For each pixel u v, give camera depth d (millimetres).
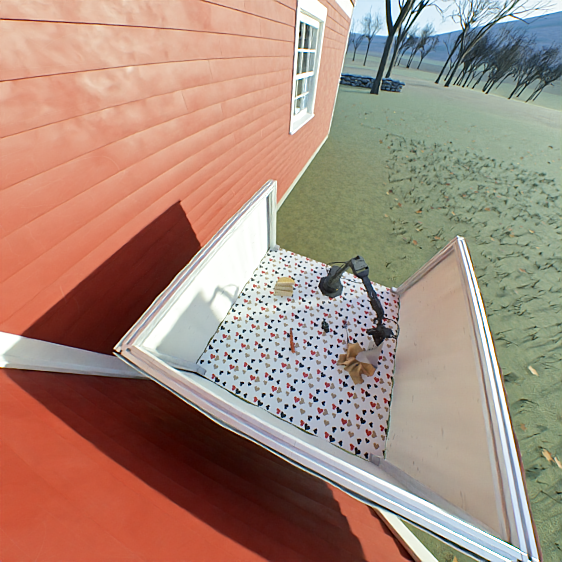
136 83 662
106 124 625
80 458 357
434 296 973
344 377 1053
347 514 606
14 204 485
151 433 592
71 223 629
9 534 204
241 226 996
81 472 330
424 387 789
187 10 724
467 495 462
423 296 1072
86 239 694
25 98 438
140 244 942
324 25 2202
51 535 221
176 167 991
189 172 1087
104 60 551
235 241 1005
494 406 458
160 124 817
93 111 575
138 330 553
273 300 1331
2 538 198
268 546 354
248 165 1728
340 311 1300
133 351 518
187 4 716
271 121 1828
